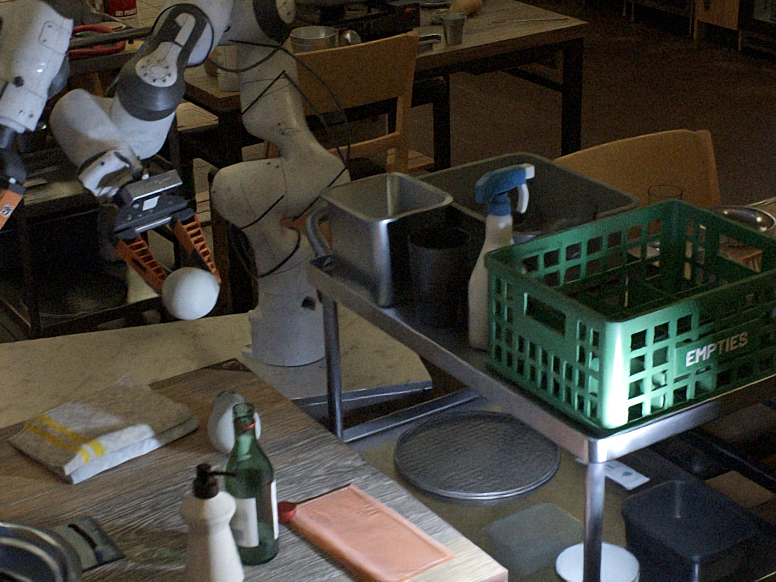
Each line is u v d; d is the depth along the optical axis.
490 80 6.432
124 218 2.246
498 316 2.062
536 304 2.134
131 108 2.291
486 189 2.071
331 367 2.479
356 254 2.310
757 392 2.010
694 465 2.728
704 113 5.927
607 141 5.653
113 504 2.080
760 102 6.036
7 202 2.036
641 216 2.192
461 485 2.458
